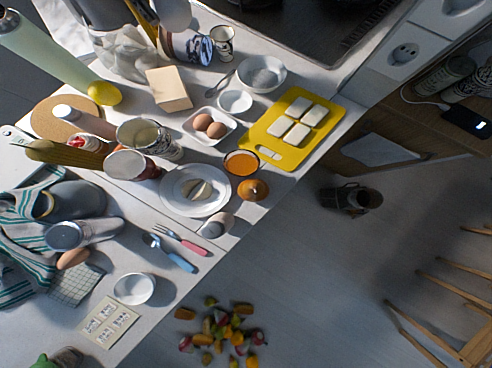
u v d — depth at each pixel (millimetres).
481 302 852
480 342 760
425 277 1098
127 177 327
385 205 1218
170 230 360
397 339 1105
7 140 371
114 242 359
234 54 417
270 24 419
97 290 347
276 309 1129
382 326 1115
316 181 1241
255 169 310
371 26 411
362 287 1146
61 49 307
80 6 483
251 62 389
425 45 222
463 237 1188
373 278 1153
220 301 1136
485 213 1209
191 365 1087
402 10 433
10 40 259
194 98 402
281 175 378
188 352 1036
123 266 353
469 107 462
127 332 337
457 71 385
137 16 341
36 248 341
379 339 1105
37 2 559
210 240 360
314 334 1109
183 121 395
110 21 521
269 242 1185
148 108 399
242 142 381
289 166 373
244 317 1123
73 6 489
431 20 199
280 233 1193
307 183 1239
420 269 1161
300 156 376
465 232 1192
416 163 631
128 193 375
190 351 1039
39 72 996
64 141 378
